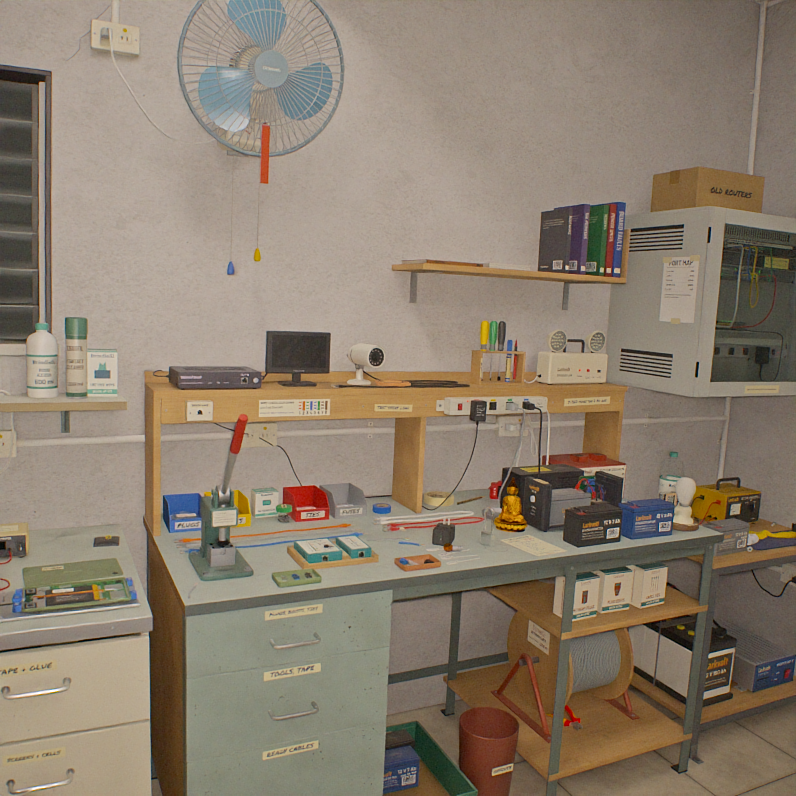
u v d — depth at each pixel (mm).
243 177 2098
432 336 2427
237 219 2107
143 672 1509
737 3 2798
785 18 2796
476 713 2202
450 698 2563
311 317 2242
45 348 1830
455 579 1782
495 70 2392
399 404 2162
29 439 1937
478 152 2406
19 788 1432
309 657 1654
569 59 2506
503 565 1838
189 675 1540
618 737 2240
